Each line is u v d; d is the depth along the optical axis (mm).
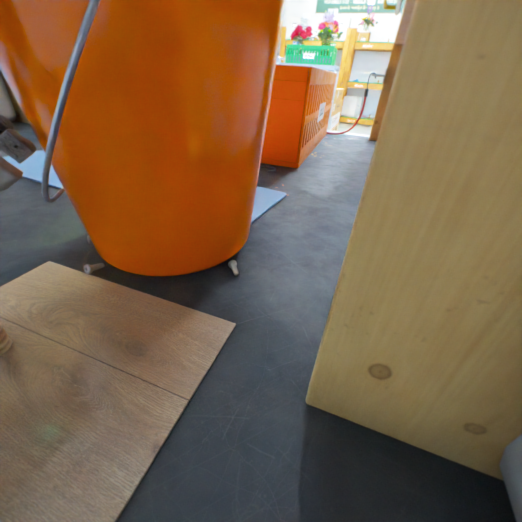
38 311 236
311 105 645
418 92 84
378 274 118
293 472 152
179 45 165
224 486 145
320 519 137
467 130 84
